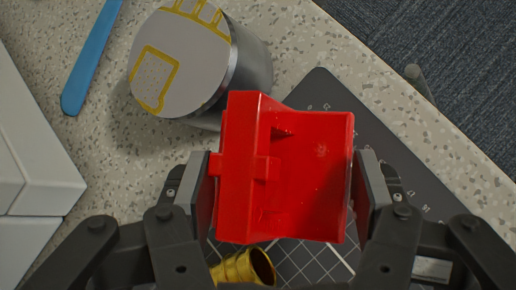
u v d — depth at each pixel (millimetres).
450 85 1077
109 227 128
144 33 235
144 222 130
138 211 286
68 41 330
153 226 128
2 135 259
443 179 214
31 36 351
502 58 1030
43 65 340
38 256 322
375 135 228
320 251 233
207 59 217
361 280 101
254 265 242
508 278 105
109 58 310
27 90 318
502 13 1037
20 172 244
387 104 229
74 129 317
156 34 232
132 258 130
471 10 1069
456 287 127
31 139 276
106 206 298
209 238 260
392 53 1144
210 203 169
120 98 302
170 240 123
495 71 1034
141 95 231
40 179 253
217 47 215
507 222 200
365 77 235
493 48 1040
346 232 229
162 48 229
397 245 119
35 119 297
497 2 1044
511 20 1026
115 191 295
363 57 237
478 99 1046
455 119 1065
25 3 361
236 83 223
